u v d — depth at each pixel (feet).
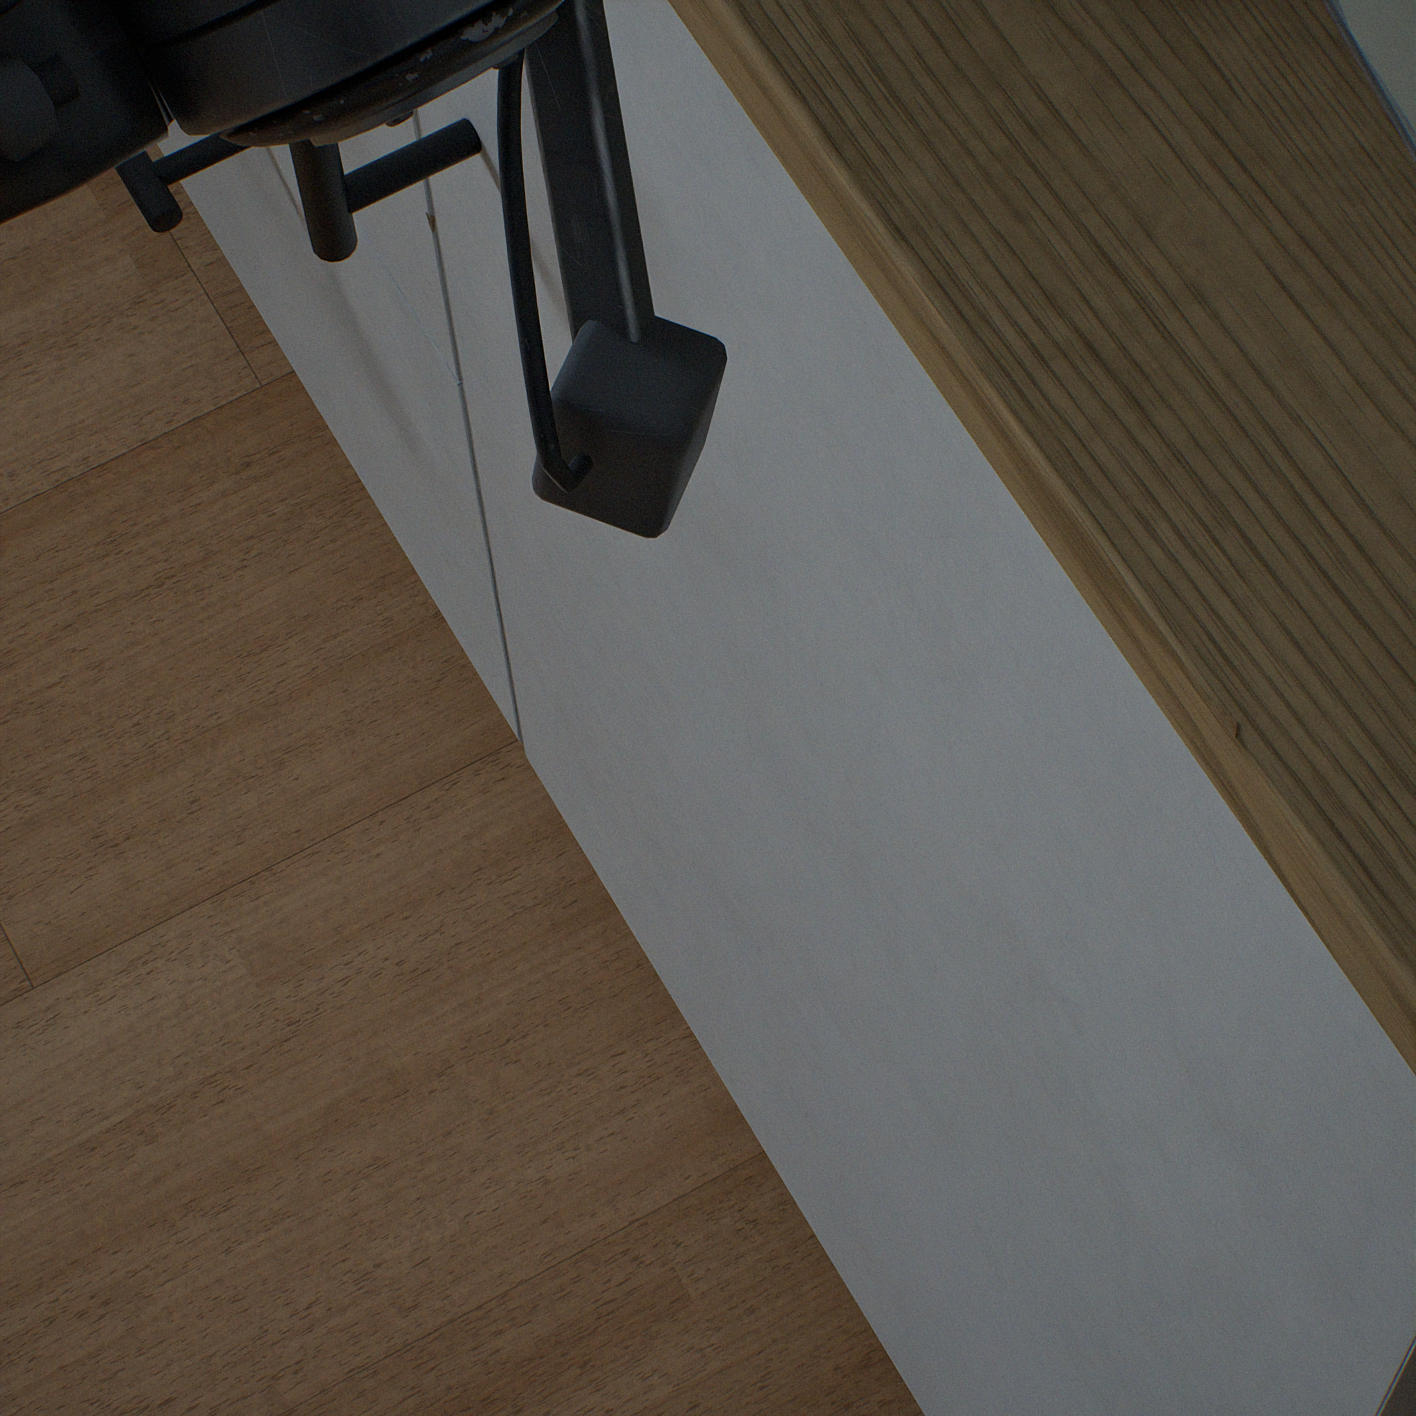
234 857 4.676
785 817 3.267
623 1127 4.505
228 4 1.543
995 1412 3.704
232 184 4.428
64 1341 4.409
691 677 3.349
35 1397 4.380
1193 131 2.204
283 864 4.670
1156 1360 2.961
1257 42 2.230
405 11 1.533
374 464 4.456
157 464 4.928
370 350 4.092
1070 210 2.182
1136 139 2.202
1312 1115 2.273
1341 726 2.031
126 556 4.869
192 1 1.552
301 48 1.542
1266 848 2.069
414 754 4.732
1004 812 2.591
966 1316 3.602
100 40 1.579
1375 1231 2.269
